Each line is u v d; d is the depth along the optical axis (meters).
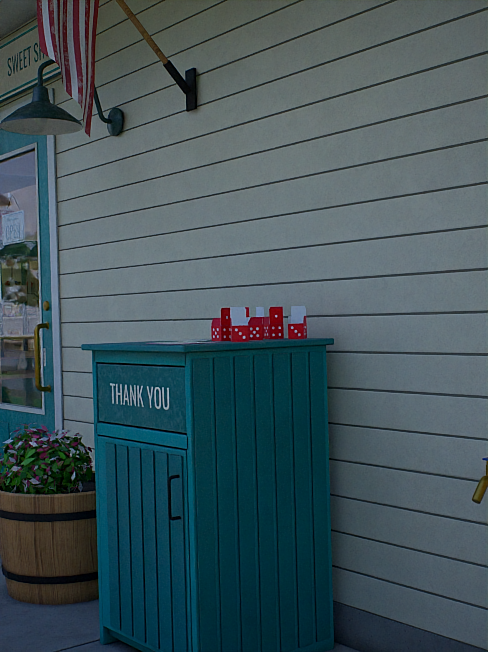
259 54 3.293
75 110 4.368
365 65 2.889
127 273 4.037
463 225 2.607
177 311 3.741
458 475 2.644
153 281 3.875
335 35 2.990
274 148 3.244
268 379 2.798
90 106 3.338
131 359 2.867
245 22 3.350
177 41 3.691
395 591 2.847
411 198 2.755
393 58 2.797
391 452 2.844
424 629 2.760
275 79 3.230
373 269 2.885
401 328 2.800
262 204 3.301
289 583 2.841
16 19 4.702
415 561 2.780
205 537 2.645
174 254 3.747
